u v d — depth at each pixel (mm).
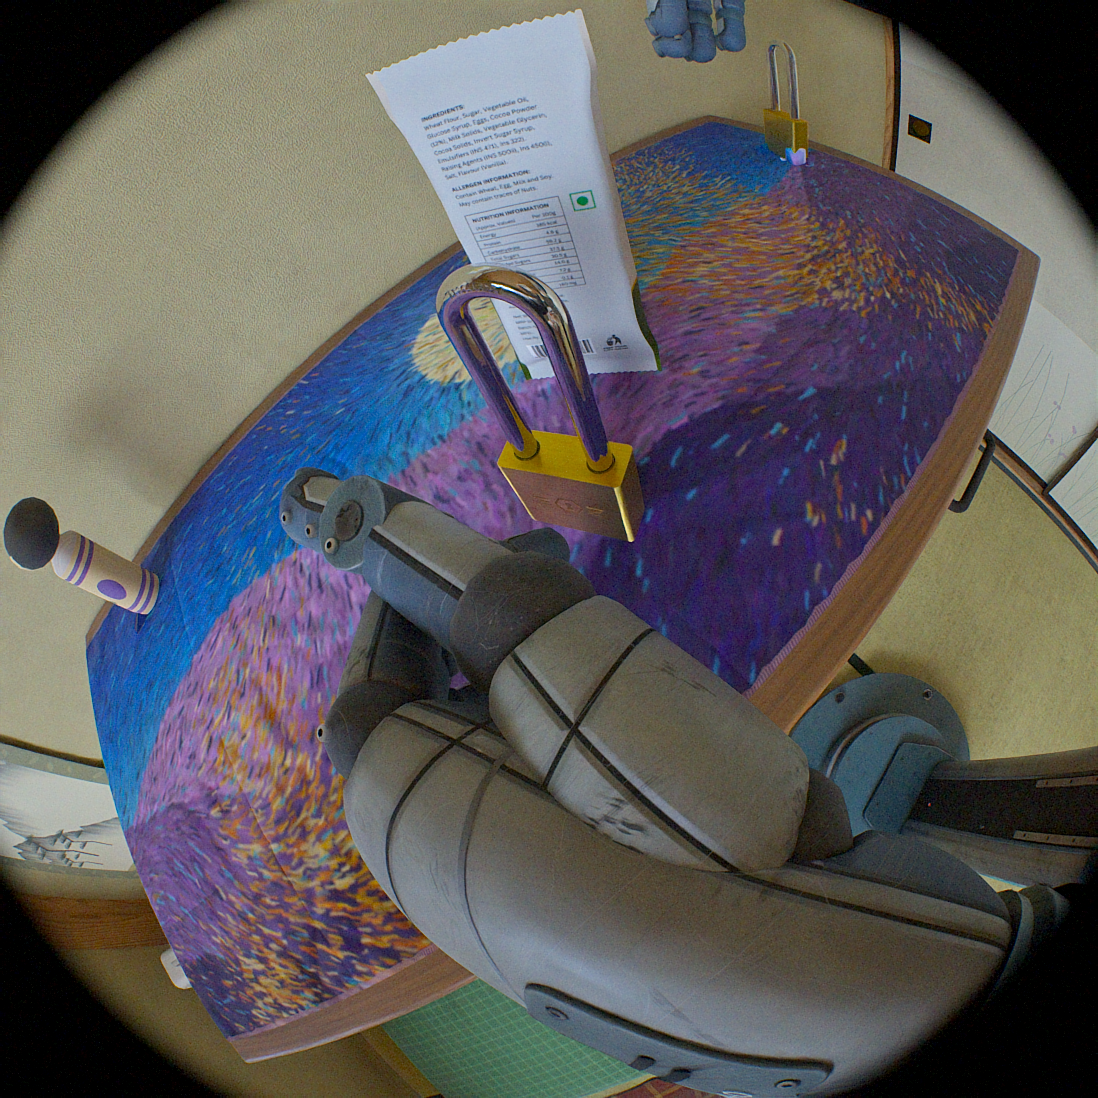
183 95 139
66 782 370
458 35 218
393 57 211
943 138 523
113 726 267
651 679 51
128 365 249
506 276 104
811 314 238
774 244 270
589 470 177
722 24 97
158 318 246
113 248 184
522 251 169
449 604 66
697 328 254
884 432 199
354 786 57
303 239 288
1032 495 971
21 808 308
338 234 304
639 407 241
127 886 591
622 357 236
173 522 328
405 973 158
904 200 265
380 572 74
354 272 337
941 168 602
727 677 180
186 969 170
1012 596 908
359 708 63
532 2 214
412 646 79
